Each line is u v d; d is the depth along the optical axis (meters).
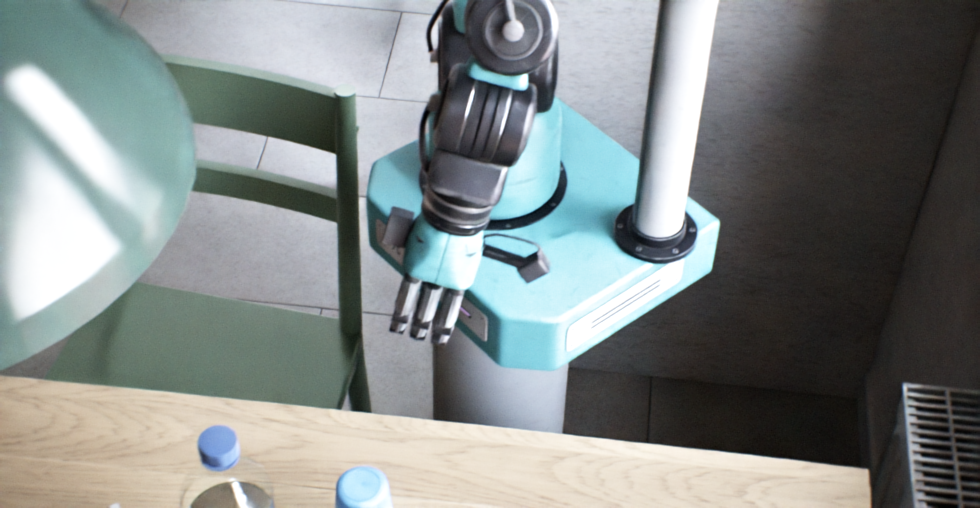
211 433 1.269
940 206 2.175
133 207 0.797
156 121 0.834
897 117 2.186
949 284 2.072
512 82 1.225
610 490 1.579
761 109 2.204
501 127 1.223
